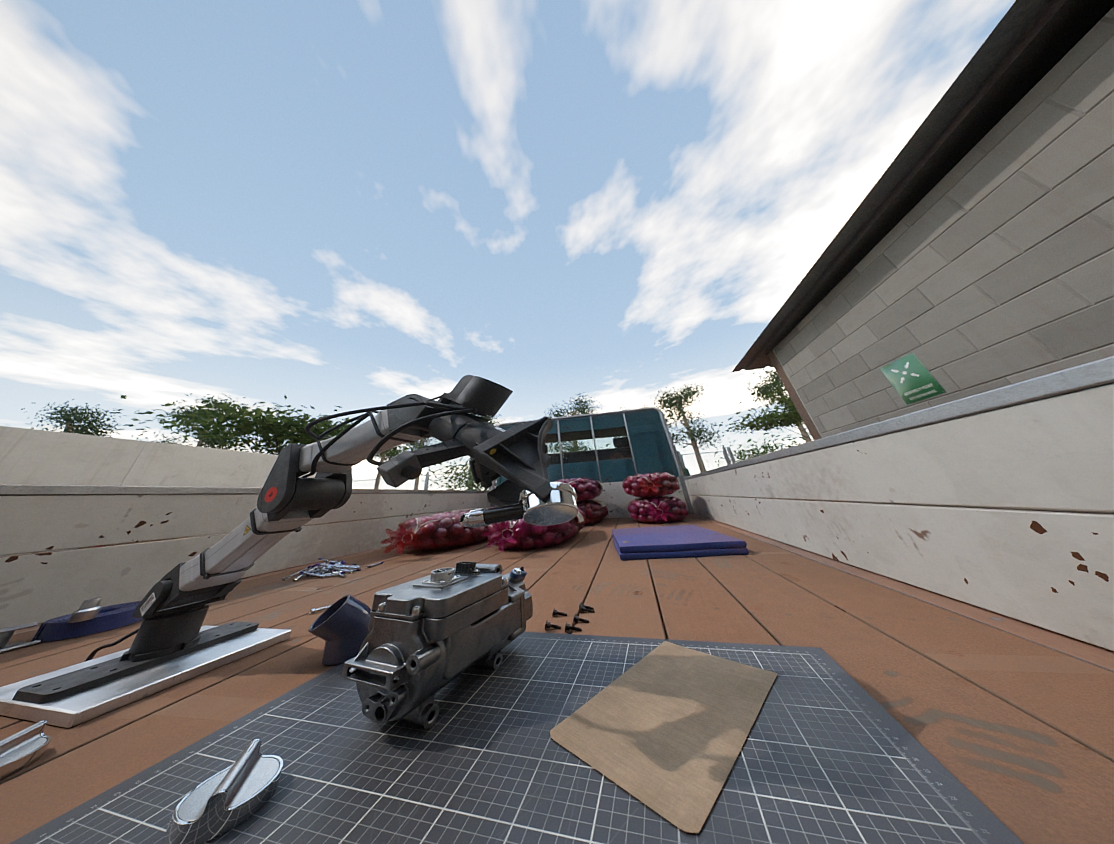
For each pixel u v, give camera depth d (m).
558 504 0.252
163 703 0.334
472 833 0.182
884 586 0.557
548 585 0.691
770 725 0.249
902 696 0.275
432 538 1.231
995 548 0.401
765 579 0.637
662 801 0.192
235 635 0.474
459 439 0.344
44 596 0.644
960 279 1.498
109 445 3.635
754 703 0.273
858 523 0.640
